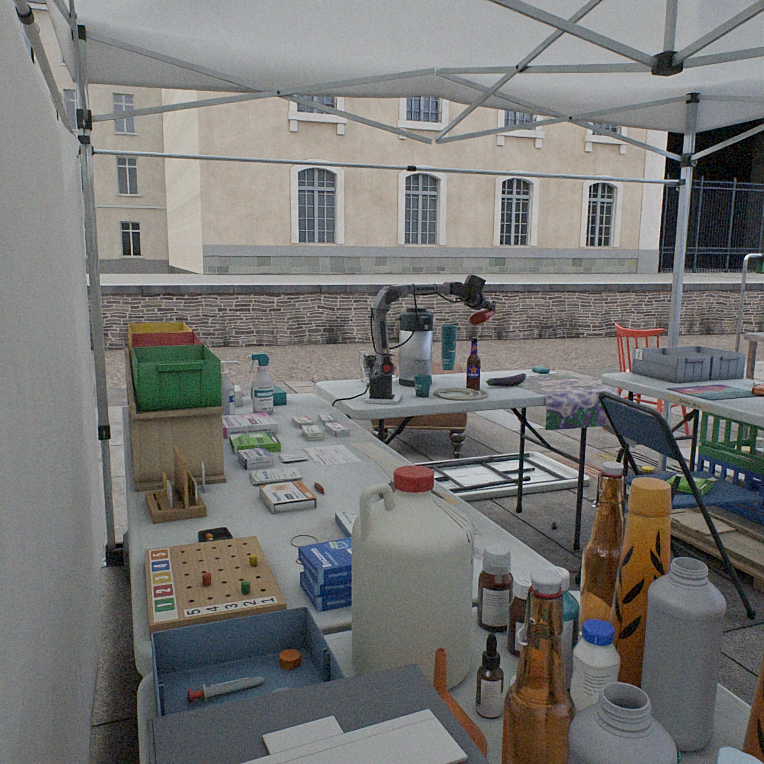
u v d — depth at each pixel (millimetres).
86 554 2003
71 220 2596
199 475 1807
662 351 3557
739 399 2890
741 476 4229
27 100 1204
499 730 875
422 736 554
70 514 1605
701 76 3467
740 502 2560
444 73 3084
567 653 929
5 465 756
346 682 629
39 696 916
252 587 1185
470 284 2805
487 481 4094
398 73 3092
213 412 1758
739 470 3617
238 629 1002
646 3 2757
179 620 1078
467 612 958
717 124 3585
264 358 2521
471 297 2792
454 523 939
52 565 1174
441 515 939
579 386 3133
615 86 3471
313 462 1978
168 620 1078
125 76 2774
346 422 2444
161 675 973
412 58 2894
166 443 1764
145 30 2716
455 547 915
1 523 707
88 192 2739
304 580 1221
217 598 1147
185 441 1779
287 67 2983
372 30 2657
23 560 847
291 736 552
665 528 910
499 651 1048
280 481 1792
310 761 525
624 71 2018
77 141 2179
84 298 2789
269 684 957
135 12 2600
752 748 786
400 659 925
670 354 3520
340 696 609
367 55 2841
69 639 1382
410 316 3045
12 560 762
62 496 1418
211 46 2818
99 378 2870
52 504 1229
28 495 935
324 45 2732
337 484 1793
